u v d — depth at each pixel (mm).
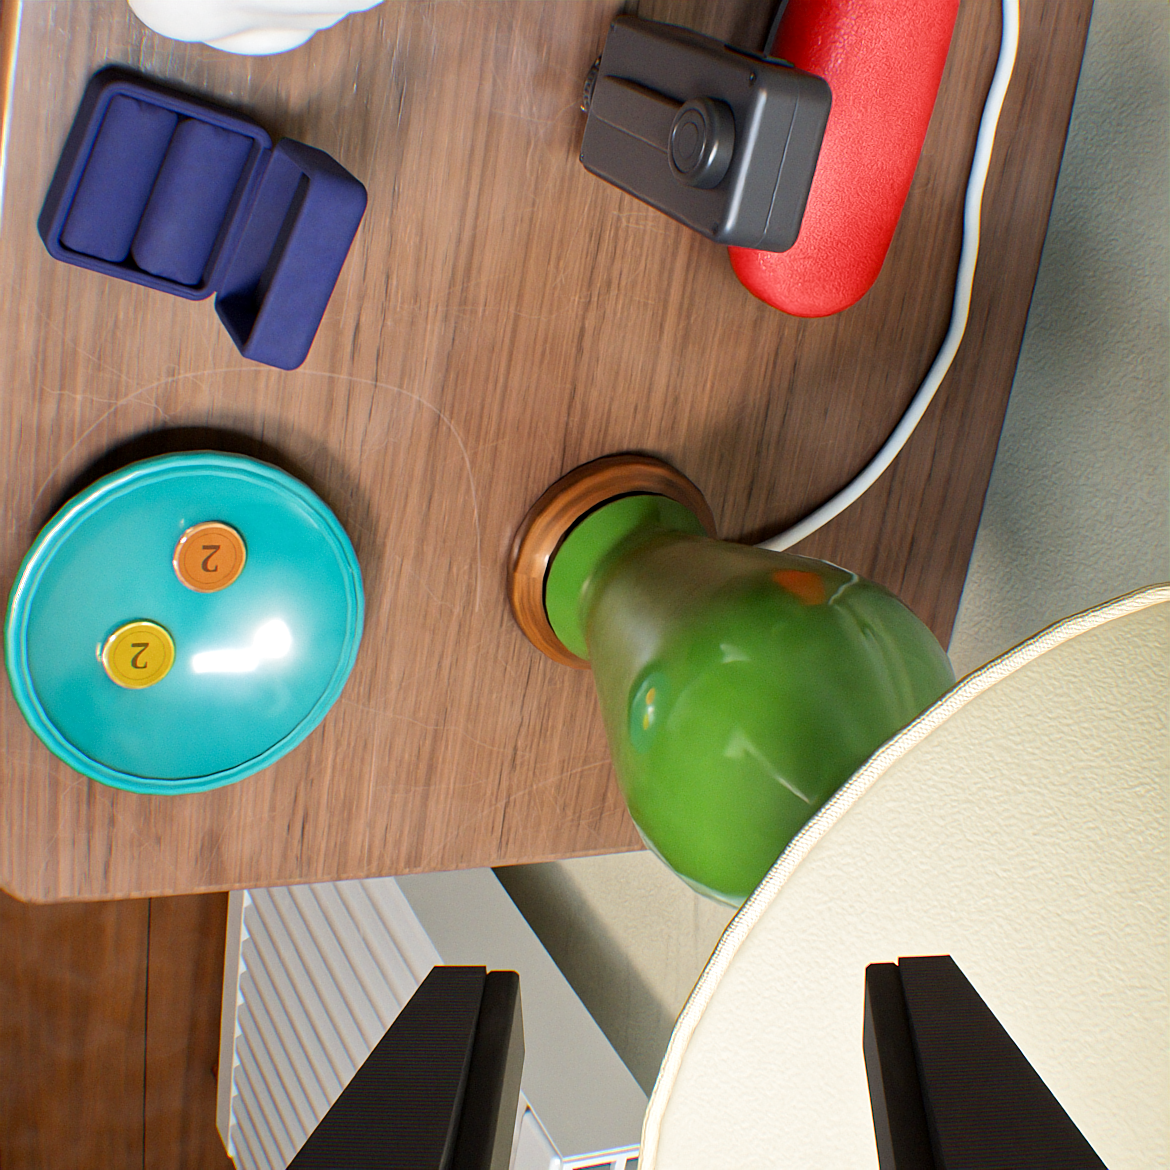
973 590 776
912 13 568
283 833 647
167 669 592
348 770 648
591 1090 942
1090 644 364
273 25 477
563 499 627
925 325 672
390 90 549
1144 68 660
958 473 709
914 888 345
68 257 506
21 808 598
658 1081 372
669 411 641
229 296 529
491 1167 90
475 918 1076
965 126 642
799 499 681
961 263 663
